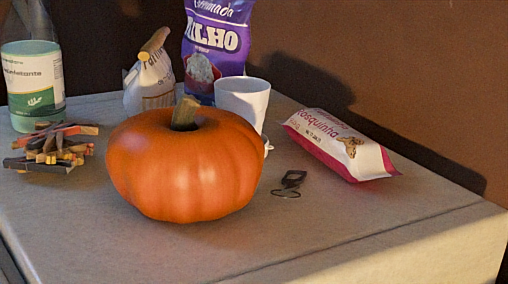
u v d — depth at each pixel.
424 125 0.929
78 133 0.820
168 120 0.713
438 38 0.872
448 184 0.814
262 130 0.948
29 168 0.762
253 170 0.681
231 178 0.662
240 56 0.922
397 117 0.972
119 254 0.639
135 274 0.610
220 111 0.721
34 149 0.765
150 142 0.657
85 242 0.656
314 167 0.841
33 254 0.632
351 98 1.051
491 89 0.818
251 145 0.686
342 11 1.021
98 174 0.795
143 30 1.690
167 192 0.652
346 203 0.756
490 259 0.768
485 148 0.847
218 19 0.917
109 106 1.009
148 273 0.612
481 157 0.856
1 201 0.724
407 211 0.745
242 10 0.897
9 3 2.526
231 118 0.708
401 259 0.673
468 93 0.850
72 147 0.787
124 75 1.854
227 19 0.913
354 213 0.736
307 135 0.847
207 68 0.948
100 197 0.742
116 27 1.845
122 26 1.805
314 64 1.113
